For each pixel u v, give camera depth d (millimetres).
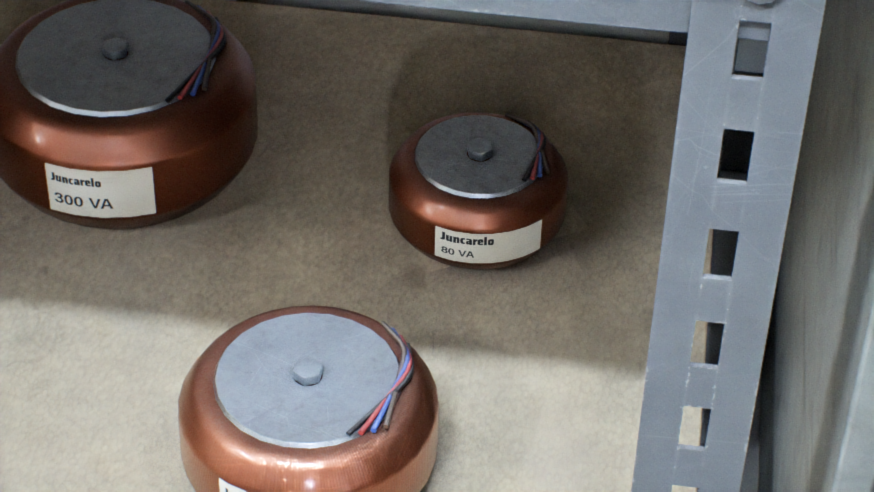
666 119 1062
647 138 1050
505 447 884
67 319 939
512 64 1096
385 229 991
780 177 601
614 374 919
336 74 1086
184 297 952
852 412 659
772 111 586
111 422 890
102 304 947
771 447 948
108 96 961
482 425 894
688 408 904
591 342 935
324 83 1079
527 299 956
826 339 754
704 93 585
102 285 957
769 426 973
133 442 881
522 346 932
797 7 562
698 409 904
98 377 911
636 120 1061
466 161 965
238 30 1114
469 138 979
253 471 811
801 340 855
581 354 929
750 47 1137
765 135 592
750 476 1010
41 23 1004
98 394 903
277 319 865
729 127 592
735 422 669
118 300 949
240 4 1133
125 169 950
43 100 959
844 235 731
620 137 1050
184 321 939
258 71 1086
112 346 926
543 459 879
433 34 1115
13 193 1006
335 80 1082
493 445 885
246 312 945
